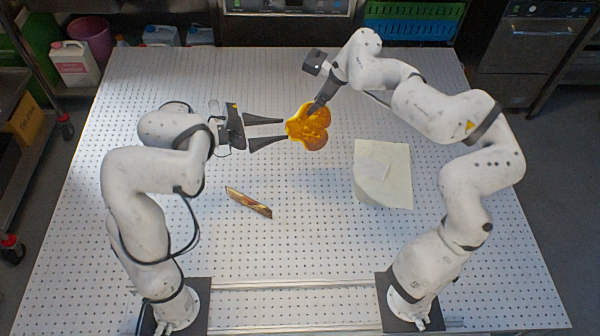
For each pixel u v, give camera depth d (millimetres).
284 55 1869
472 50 2393
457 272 944
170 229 1322
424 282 832
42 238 2045
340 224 1356
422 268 816
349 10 1946
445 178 723
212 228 1330
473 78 2403
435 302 1185
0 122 1810
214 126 1162
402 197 1428
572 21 2103
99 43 2468
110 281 1213
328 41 2080
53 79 2499
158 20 2777
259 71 1797
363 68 919
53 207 2152
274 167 1486
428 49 1935
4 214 1894
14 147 2026
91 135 1546
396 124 1637
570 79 2620
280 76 1782
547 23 2108
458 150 1567
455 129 737
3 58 2270
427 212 1396
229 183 1437
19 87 1941
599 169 2443
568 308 1931
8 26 1856
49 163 2320
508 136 750
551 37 2179
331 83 1082
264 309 1180
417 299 906
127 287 1213
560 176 2400
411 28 2245
